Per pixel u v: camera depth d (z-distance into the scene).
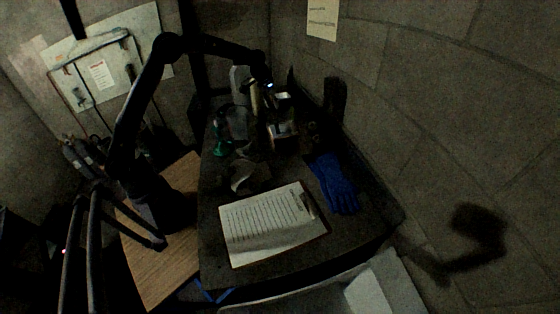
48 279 0.277
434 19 0.198
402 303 0.315
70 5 0.494
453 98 0.222
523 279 0.094
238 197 0.554
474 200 0.203
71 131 1.172
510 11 0.080
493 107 0.151
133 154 0.384
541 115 0.085
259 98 0.844
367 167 0.535
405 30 0.272
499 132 0.149
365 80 0.470
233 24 1.306
